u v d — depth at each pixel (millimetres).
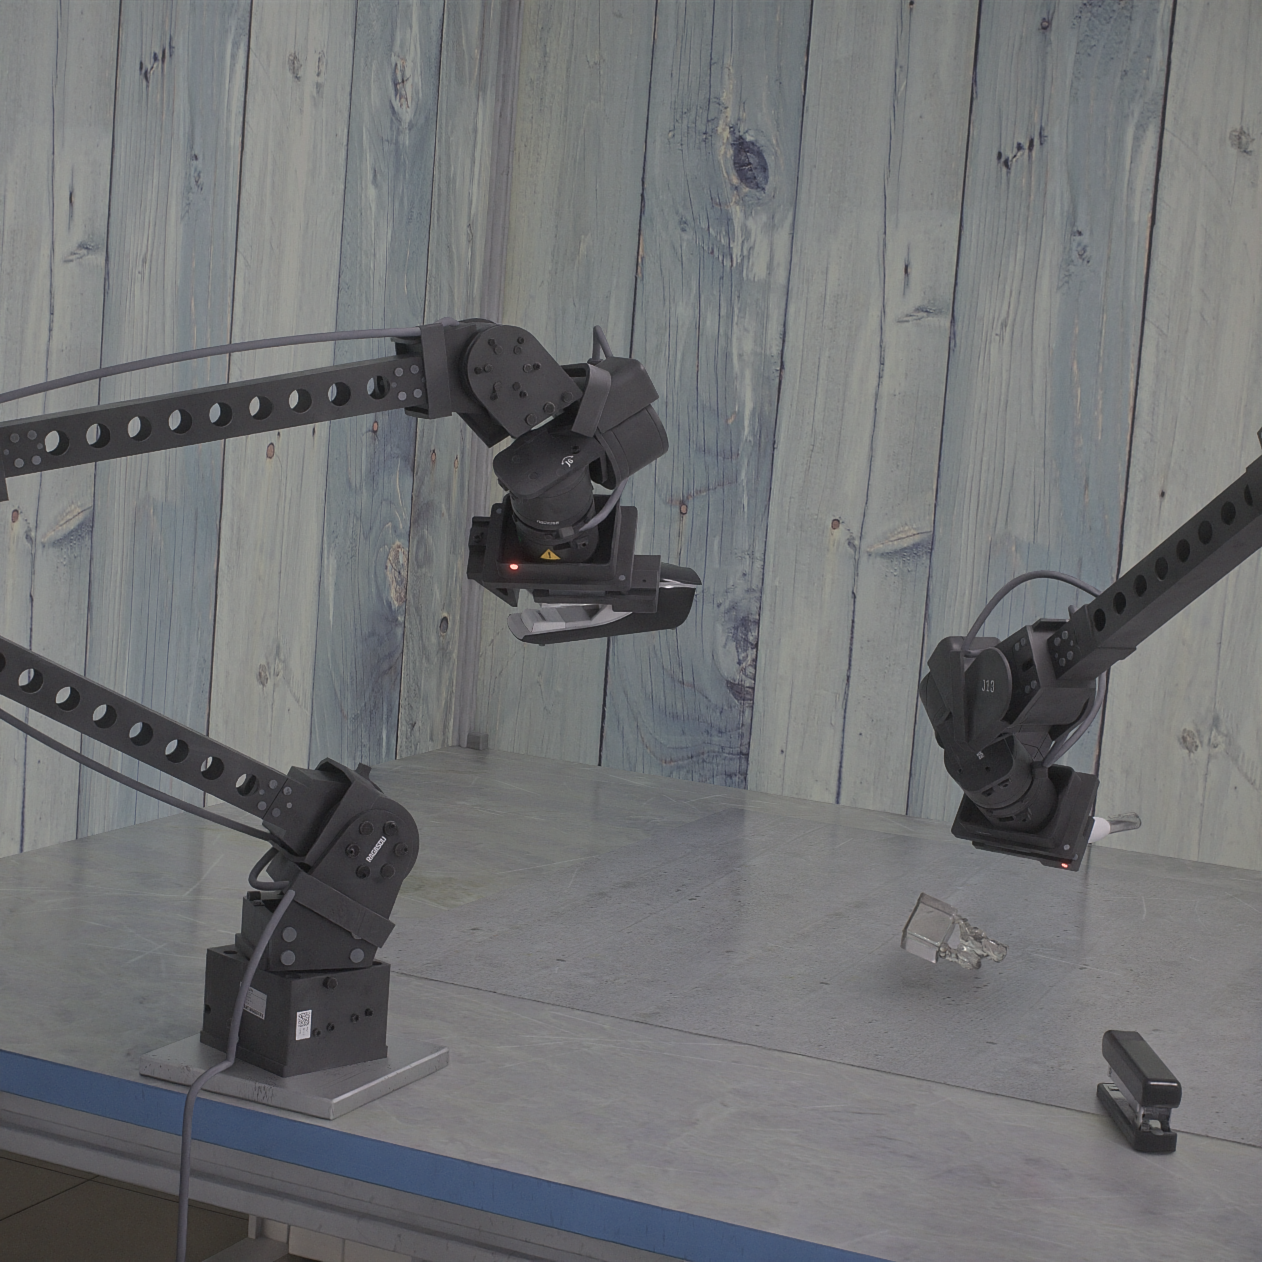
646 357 2959
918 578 2841
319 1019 1738
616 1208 1586
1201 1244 1574
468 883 2386
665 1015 1991
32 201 2273
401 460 2903
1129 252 2711
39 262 2292
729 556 2935
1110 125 2709
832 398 2867
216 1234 3912
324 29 2656
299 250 2665
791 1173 1651
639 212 2948
